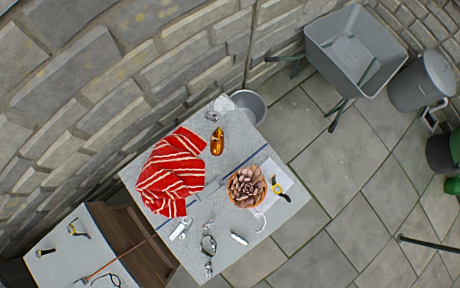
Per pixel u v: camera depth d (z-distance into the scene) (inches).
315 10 43.68
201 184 26.35
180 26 24.74
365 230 57.51
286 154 62.67
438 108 60.65
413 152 63.58
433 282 51.70
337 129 64.78
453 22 39.36
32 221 33.68
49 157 25.39
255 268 55.04
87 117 26.33
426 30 49.99
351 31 57.48
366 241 56.68
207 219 26.10
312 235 57.34
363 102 67.30
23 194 26.38
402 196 59.92
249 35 37.47
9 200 23.43
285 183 27.26
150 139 48.29
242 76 53.57
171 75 33.59
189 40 28.89
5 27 9.68
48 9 11.24
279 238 57.13
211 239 24.46
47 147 23.67
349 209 59.09
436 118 64.60
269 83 67.77
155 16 20.79
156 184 24.56
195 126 28.79
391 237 56.93
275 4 31.70
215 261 24.87
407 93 58.20
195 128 28.72
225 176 27.13
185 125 28.80
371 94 42.54
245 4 28.70
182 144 27.24
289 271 54.85
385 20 62.46
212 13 26.30
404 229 57.27
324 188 60.52
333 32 55.01
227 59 41.02
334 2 45.69
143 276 26.52
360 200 59.72
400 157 63.05
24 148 20.38
